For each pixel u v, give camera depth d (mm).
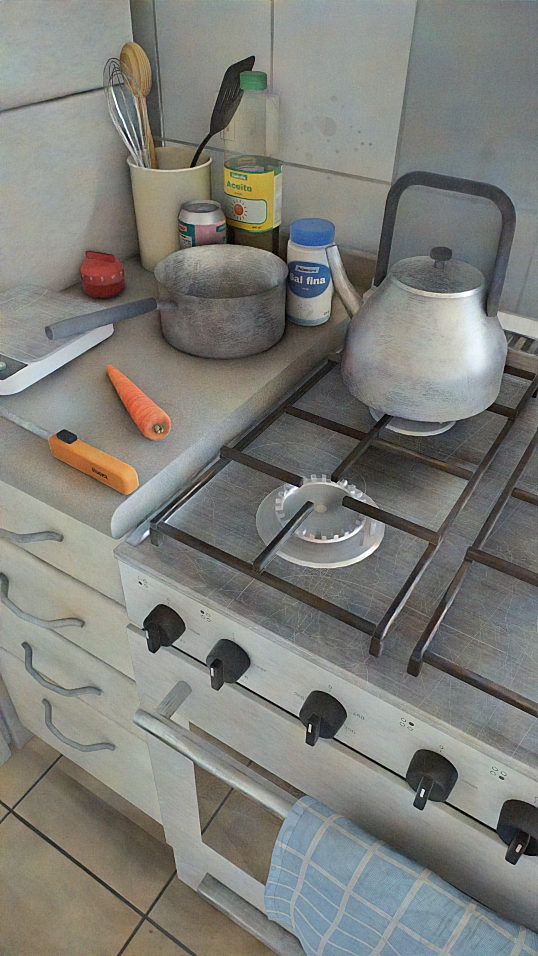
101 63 944
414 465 771
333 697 583
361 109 910
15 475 699
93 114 963
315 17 879
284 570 645
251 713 671
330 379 909
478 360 726
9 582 945
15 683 1183
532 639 589
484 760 519
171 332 864
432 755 544
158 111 1080
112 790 1341
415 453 737
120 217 1079
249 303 817
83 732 1126
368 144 930
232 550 664
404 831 634
